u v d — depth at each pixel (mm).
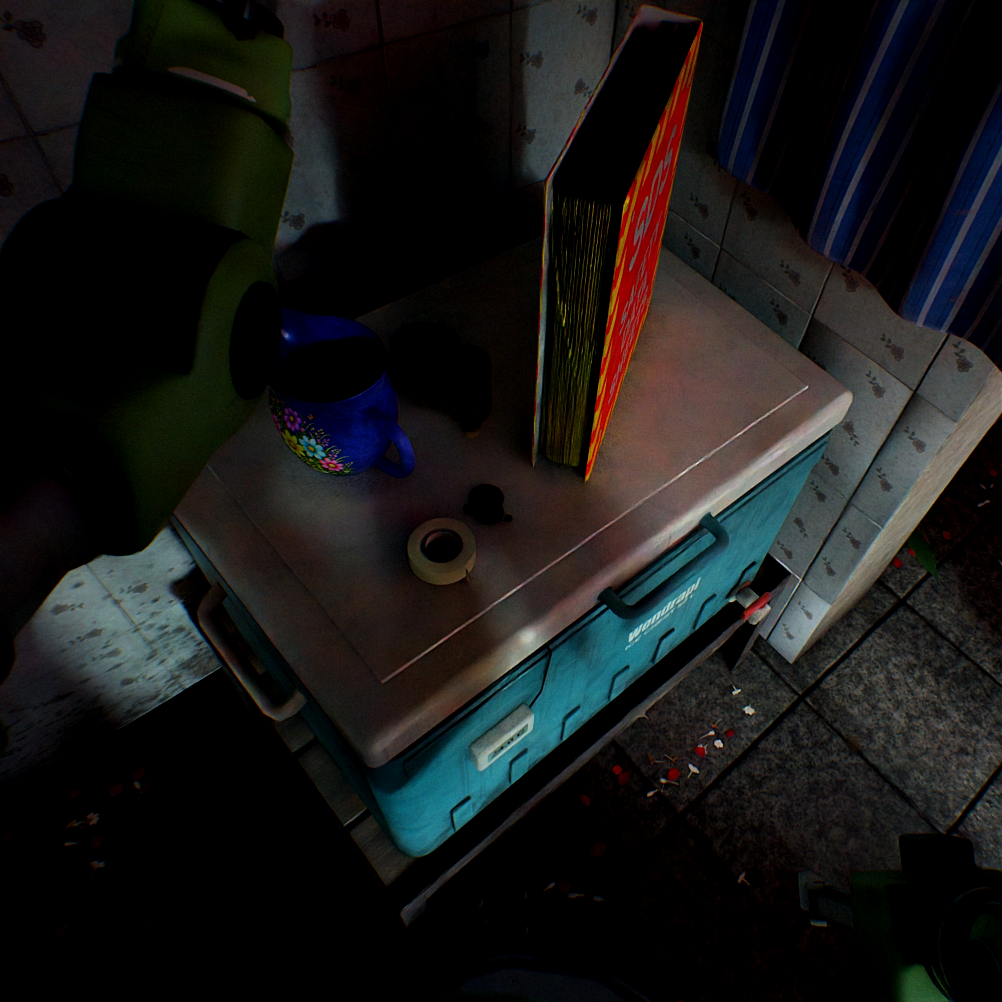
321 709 682
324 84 816
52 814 1204
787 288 1030
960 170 723
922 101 778
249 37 375
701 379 881
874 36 728
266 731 1303
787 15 812
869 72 749
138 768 1251
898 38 727
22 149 683
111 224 349
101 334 338
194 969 109
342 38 799
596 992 936
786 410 874
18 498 276
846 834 1326
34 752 1181
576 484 779
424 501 746
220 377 360
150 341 340
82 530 298
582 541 744
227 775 1260
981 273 812
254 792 1250
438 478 763
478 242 1105
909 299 843
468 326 882
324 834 1229
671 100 617
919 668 1516
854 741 1418
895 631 1554
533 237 1176
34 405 291
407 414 802
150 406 314
